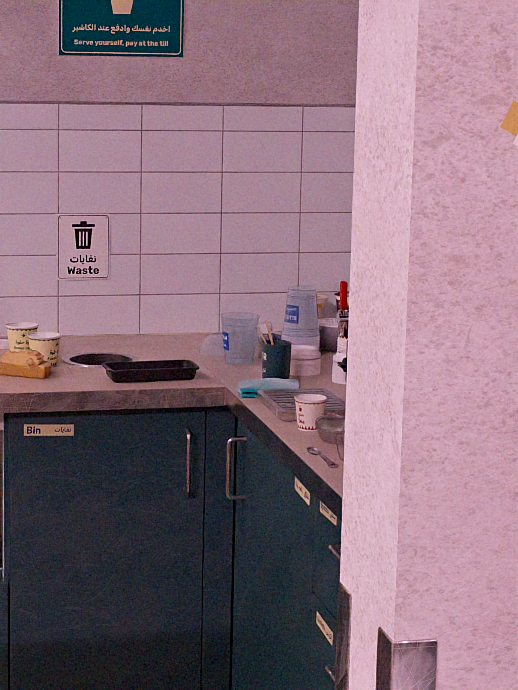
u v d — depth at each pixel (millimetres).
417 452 1083
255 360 4020
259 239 4325
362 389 1156
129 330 4290
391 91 1083
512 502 1105
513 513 1107
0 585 3727
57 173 4175
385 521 1114
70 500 3728
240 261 4324
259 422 3445
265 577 3559
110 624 3803
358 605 1176
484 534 1105
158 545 3795
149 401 3696
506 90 1053
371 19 1119
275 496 3464
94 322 4265
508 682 1129
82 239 4216
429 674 1113
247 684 3737
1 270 4187
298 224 4342
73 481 3722
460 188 1057
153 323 4301
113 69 4166
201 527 3811
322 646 3154
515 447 1099
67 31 4120
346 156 4339
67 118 4156
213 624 3860
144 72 4185
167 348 4137
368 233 1136
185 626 3845
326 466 3095
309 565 3228
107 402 3674
